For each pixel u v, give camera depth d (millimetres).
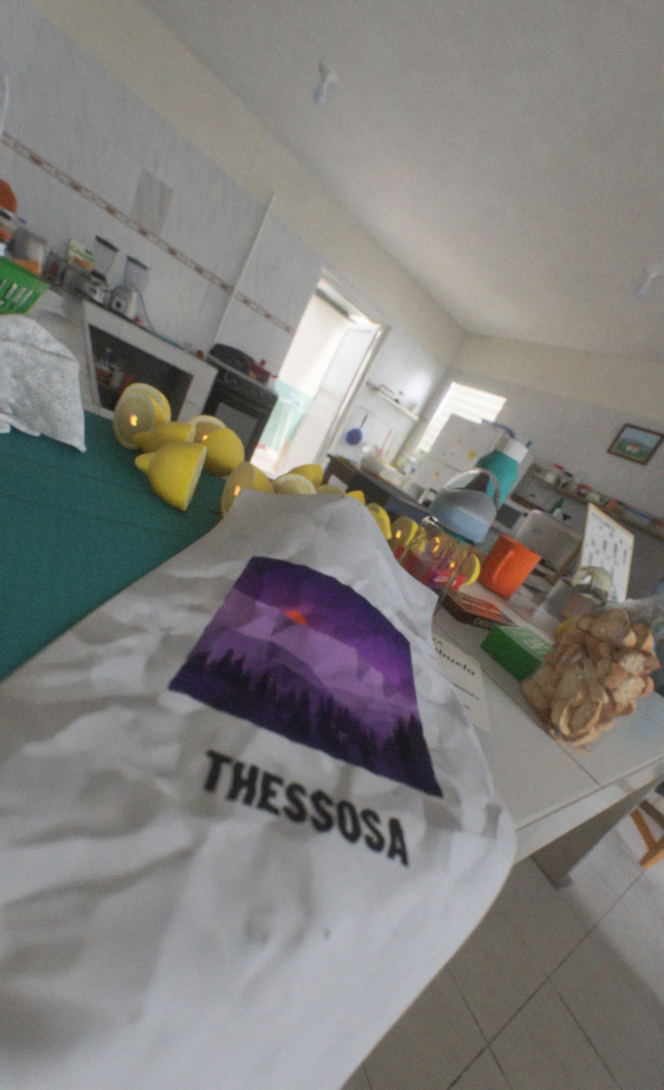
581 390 3374
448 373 4546
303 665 227
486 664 399
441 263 3309
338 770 180
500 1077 890
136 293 2934
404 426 4697
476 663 378
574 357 3477
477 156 2062
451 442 3444
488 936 1163
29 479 272
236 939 111
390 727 225
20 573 192
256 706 190
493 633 425
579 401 3369
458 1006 970
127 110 2473
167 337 3159
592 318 2897
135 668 174
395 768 199
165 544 285
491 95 1713
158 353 2741
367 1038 163
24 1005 83
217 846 128
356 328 4470
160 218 2792
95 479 323
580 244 2263
